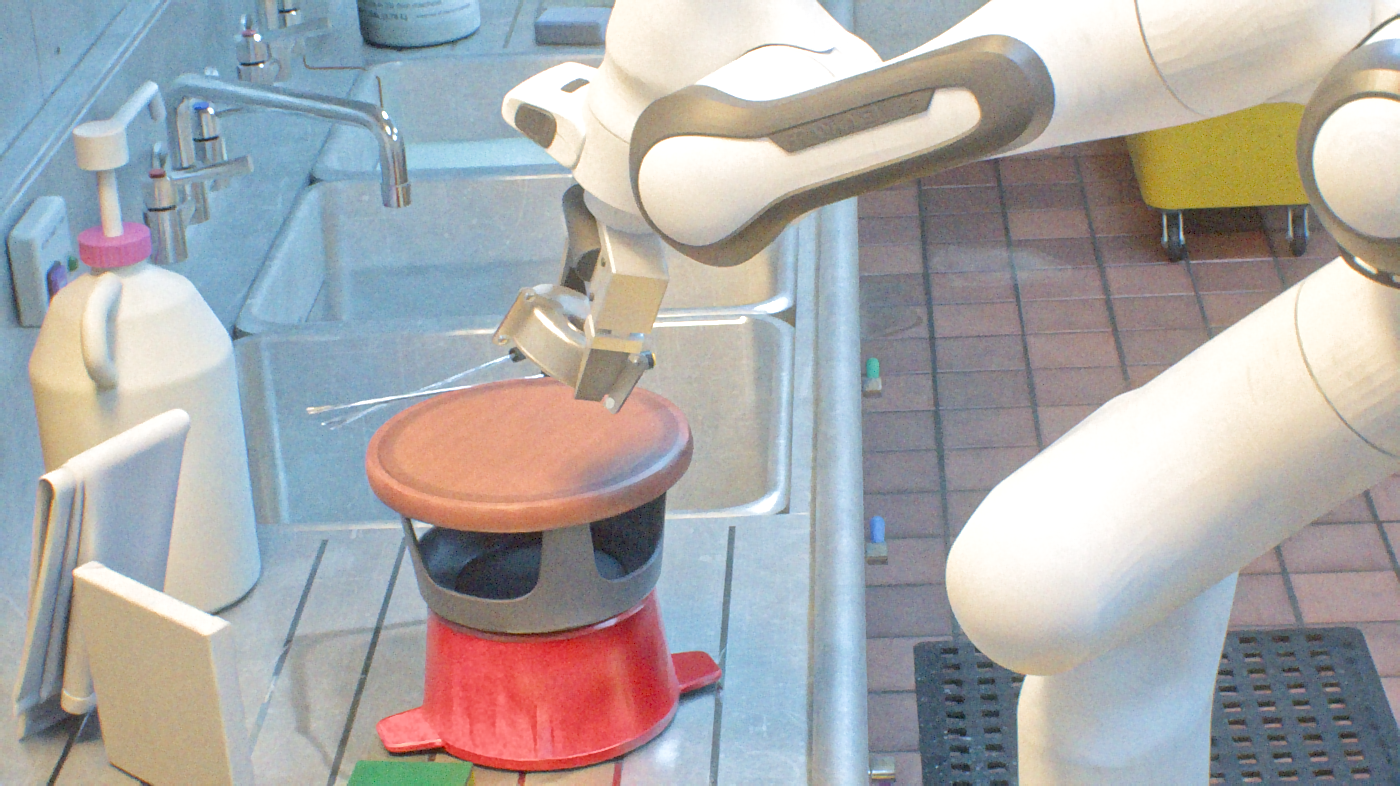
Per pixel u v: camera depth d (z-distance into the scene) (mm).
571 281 1885
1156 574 1571
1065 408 4723
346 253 3234
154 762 2004
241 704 1928
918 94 1527
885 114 1537
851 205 2955
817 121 1556
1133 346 4946
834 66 1659
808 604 2218
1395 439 1502
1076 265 5312
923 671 3932
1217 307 5086
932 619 4080
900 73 1530
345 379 2803
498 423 2036
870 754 3749
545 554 1942
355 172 3230
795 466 2450
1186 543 1565
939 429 4679
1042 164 5838
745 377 2786
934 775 3680
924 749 3746
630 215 1769
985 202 5650
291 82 3532
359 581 2297
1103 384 4805
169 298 2188
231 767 1936
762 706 2078
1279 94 1497
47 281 2368
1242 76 1480
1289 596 4088
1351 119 1384
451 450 1998
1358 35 1455
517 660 1986
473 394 2086
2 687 2168
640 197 1621
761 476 2825
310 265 3136
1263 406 1525
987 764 3694
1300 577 4134
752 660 2141
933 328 5075
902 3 5789
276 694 2134
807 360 2661
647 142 1607
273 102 2595
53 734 2098
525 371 2793
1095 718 1676
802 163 1570
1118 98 1512
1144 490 1563
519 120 1775
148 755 2007
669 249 3218
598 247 1774
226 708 1920
